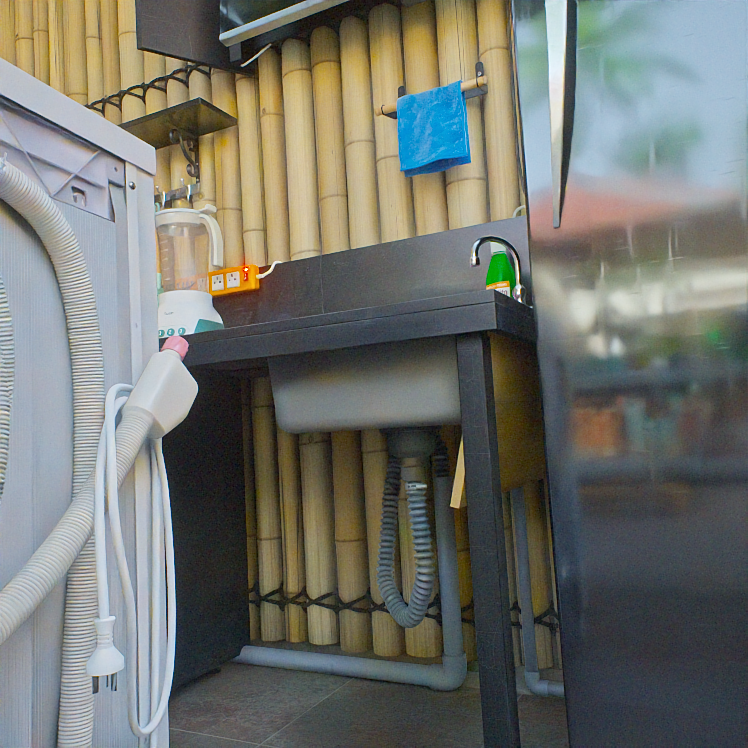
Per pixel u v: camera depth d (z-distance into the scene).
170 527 0.647
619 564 0.880
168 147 2.177
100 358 0.565
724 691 0.821
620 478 0.885
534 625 1.556
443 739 1.315
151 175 0.687
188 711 1.524
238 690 1.629
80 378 0.556
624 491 0.882
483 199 1.688
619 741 0.870
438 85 1.768
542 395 0.936
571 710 0.898
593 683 0.887
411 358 1.080
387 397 1.101
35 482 0.522
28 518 0.514
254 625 1.925
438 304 0.974
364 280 1.758
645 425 0.874
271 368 1.209
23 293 0.525
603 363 0.901
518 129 1.641
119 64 2.296
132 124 1.979
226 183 2.028
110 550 0.592
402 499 1.718
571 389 0.918
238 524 1.832
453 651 1.532
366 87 1.853
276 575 1.897
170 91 2.145
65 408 0.556
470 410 0.970
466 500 1.021
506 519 1.622
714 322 0.845
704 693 0.830
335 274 1.798
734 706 0.816
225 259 2.014
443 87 1.623
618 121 0.909
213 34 1.931
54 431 0.543
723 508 0.831
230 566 1.789
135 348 0.639
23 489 0.512
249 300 1.921
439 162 1.659
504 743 0.925
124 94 2.223
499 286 1.500
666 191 0.878
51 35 2.413
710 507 0.837
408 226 1.769
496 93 1.662
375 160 1.842
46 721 0.517
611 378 0.896
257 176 1.996
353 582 1.773
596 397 0.903
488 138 1.673
